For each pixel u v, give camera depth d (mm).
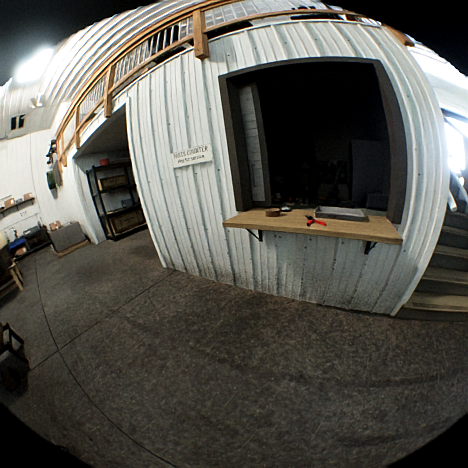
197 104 1039
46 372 599
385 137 1273
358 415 444
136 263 2610
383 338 966
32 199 3822
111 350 1068
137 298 1774
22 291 1754
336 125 2265
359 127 2085
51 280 2170
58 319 1316
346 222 949
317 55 455
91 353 990
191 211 1661
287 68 639
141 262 2630
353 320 1227
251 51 573
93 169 2876
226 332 1307
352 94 1344
